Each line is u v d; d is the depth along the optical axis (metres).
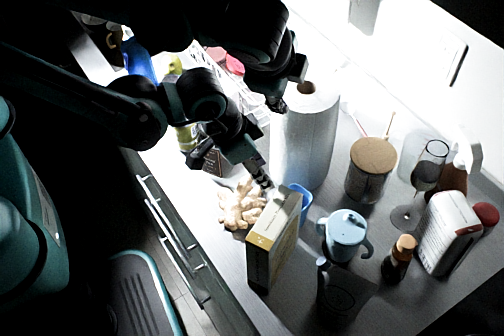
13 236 0.777
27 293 0.940
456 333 0.966
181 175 1.221
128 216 2.145
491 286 1.023
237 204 1.118
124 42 1.206
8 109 1.067
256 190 1.152
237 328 1.322
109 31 1.744
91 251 2.046
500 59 0.974
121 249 2.048
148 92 0.687
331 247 1.021
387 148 1.093
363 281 0.842
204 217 1.146
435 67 1.123
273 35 0.516
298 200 0.931
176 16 0.527
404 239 0.940
